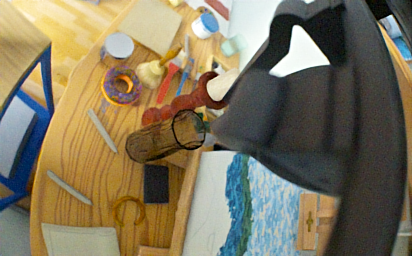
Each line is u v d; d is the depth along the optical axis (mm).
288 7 59
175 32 542
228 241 291
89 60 314
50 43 218
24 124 381
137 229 322
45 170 199
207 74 293
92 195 269
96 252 221
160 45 481
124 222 305
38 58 202
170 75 483
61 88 707
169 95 497
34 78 550
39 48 192
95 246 226
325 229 247
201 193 372
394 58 233
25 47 160
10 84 137
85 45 851
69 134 259
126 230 301
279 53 74
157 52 468
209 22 628
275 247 253
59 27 671
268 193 314
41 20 538
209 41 719
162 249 335
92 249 218
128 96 361
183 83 518
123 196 324
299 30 718
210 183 377
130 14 403
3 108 130
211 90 285
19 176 354
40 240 137
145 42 438
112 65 356
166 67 508
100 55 334
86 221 238
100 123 316
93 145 299
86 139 289
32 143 450
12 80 141
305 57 641
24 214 341
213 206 344
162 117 378
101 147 313
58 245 163
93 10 888
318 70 86
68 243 183
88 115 301
